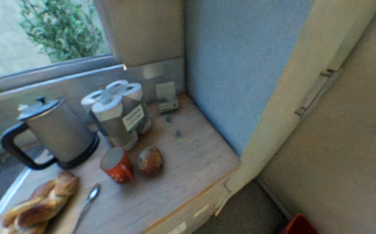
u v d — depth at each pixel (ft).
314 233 2.194
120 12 1.473
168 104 1.953
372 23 1.205
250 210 3.205
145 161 1.132
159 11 1.667
